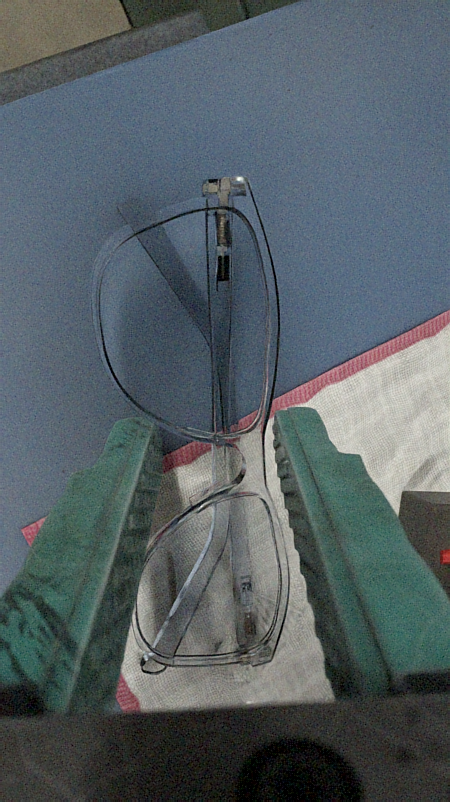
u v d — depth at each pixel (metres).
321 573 0.085
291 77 0.163
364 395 0.184
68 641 0.071
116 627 0.085
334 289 0.176
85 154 0.150
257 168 0.164
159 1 0.815
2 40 0.956
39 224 0.149
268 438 0.176
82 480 0.115
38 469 0.158
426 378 0.189
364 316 0.181
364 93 0.170
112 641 0.081
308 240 0.172
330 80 0.166
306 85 0.165
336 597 0.076
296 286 0.173
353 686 0.066
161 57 0.152
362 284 0.179
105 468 0.119
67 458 0.160
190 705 0.181
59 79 0.220
